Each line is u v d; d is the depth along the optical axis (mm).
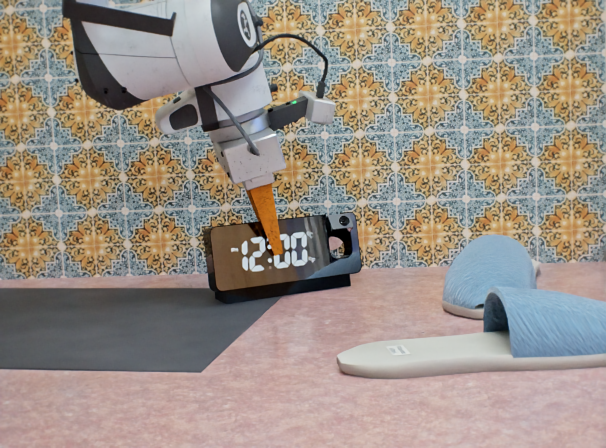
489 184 1456
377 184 1467
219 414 920
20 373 1066
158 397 972
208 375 1031
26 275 1519
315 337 1147
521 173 1451
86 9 1136
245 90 1254
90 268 1511
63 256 1511
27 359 1109
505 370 1001
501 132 1446
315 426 880
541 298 1018
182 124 1258
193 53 1146
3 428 909
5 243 1514
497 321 1080
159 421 909
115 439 871
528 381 969
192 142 1477
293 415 909
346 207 1474
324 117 1275
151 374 1043
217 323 1219
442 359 997
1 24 1473
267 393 969
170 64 1153
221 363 1068
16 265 1518
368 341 1123
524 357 998
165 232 1496
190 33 1141
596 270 1406
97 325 1235
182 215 1491
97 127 1483
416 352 1022
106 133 1483
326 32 1444
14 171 1500
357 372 1002
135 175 1488
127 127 1480
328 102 1272
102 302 1348
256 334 1170
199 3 1147
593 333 998
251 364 1060
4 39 1476
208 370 1047
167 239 1497
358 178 1467
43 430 900
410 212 1469
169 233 1496
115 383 1019
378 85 1449
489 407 906
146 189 1490
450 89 1443
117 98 1176
